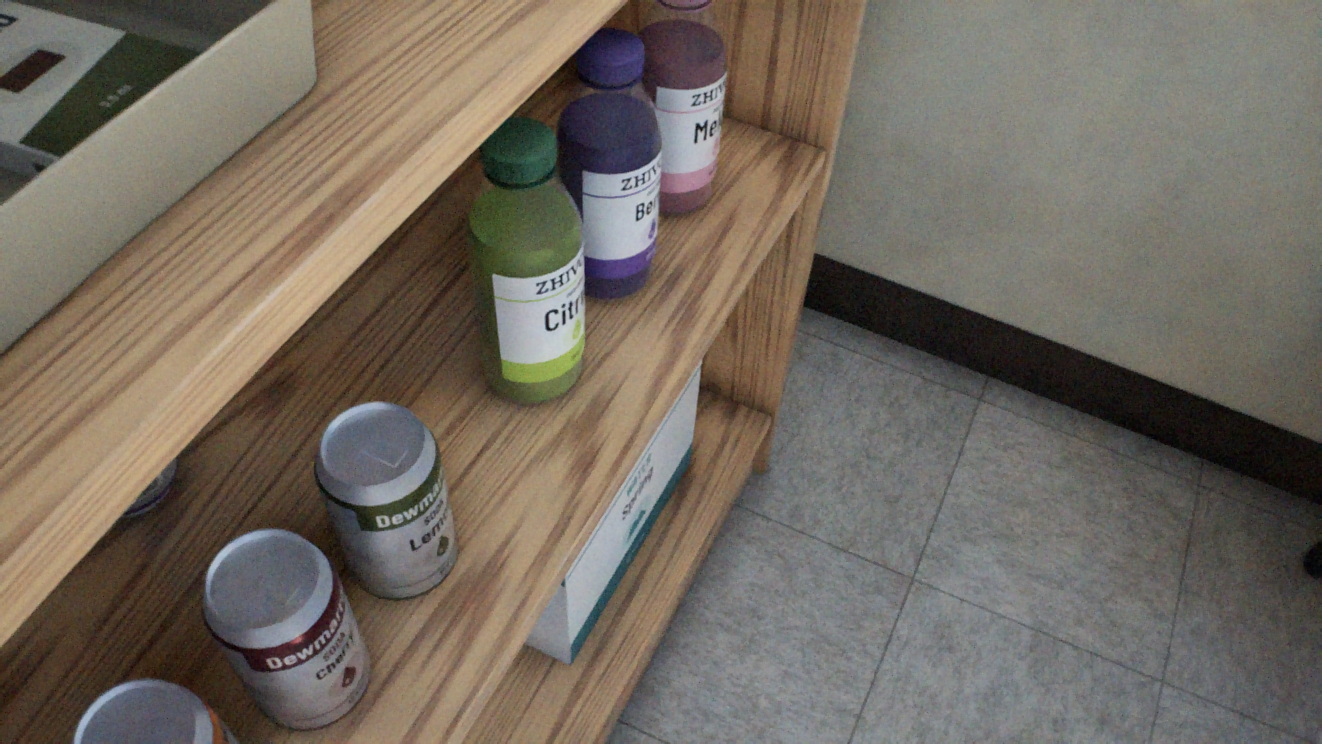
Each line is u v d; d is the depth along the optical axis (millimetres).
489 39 364
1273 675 1169
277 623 472
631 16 911
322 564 501
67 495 236
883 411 1383
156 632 591
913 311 1413
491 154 576
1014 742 1103
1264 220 1101
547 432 704
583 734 959
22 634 582
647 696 1111
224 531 638
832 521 1268
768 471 1309
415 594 603
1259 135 1039
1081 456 1358
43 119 297
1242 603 1229
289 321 292
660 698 1111
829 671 1143
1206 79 1024
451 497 666
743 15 863
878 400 1395
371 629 604
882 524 1270
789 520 1265
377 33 363
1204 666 1172
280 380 717
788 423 1360
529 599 625
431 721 572
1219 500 1326
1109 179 1152
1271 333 1194
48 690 563
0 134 291
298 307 293
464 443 694
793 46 864
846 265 1409
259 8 329
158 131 278
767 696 1120
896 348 1457
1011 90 1130
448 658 597
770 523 1261
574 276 646
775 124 927
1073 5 1033
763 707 1112
